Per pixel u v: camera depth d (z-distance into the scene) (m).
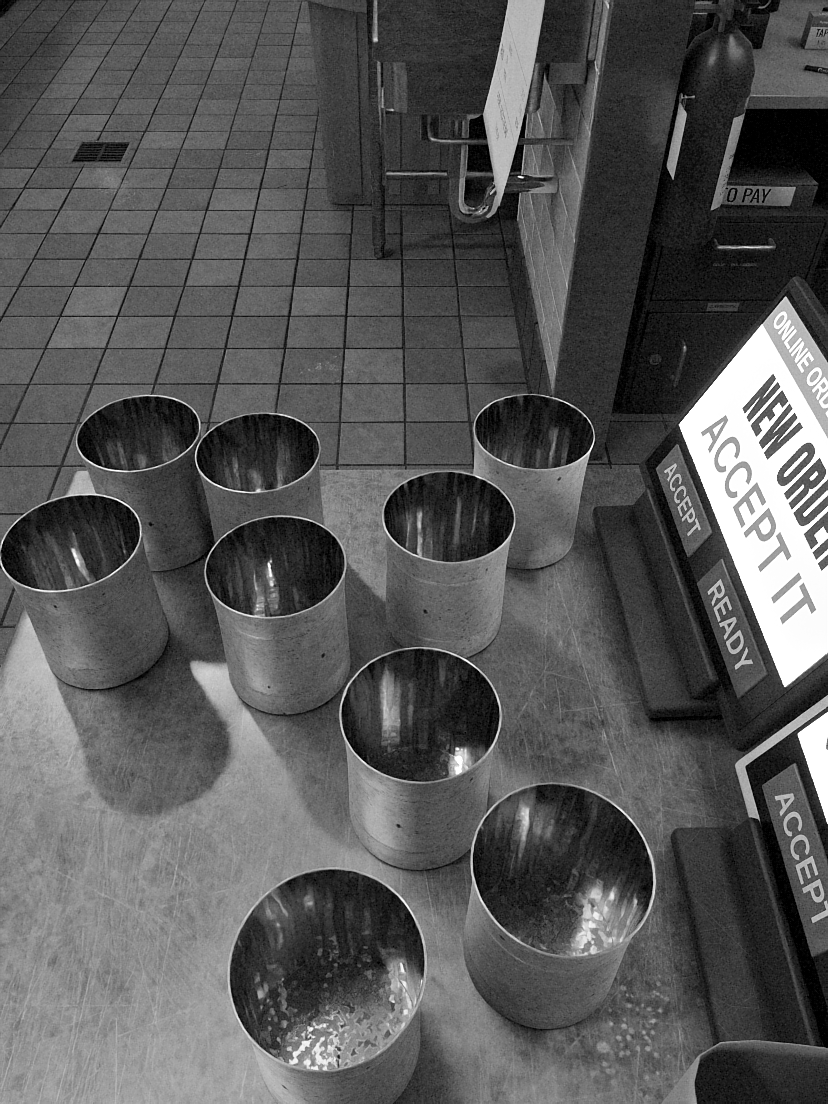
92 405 2.270
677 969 0.462
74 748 0.547
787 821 0.467
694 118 1.606
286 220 2.947
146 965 0.461
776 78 1.782
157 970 0.459
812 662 0.487
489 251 2.822
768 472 0.558
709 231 1.763
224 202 3.032
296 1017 0.443
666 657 0.579
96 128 3.439
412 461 2.134
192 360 2.406
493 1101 0.421
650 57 1.516
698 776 0.538
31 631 0.608
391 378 2.359
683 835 0.496
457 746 0.534
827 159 1.942
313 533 0.552
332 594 0.509
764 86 1.752
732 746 0.552
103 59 3.949
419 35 1.578
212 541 0.662
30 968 0.459
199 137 3.390
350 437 2.193
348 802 0.524
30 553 0.562
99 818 0.516
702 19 1.853
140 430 0.649
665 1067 0.431
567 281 1.884
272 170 3.201
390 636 0.608
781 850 0.465
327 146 2.885
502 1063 0.432
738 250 1.916
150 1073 0.427
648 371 2.173
